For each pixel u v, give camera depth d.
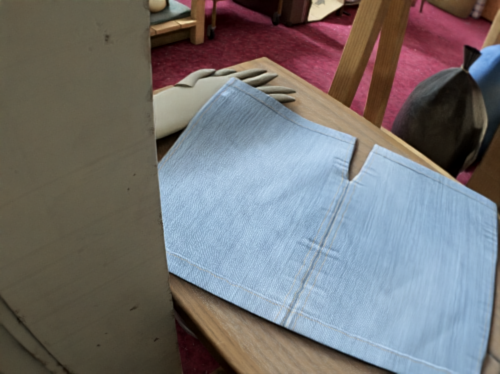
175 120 0.430
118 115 0.148
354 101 1.409
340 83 0.680
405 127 0.936
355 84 0.675
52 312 0.195
